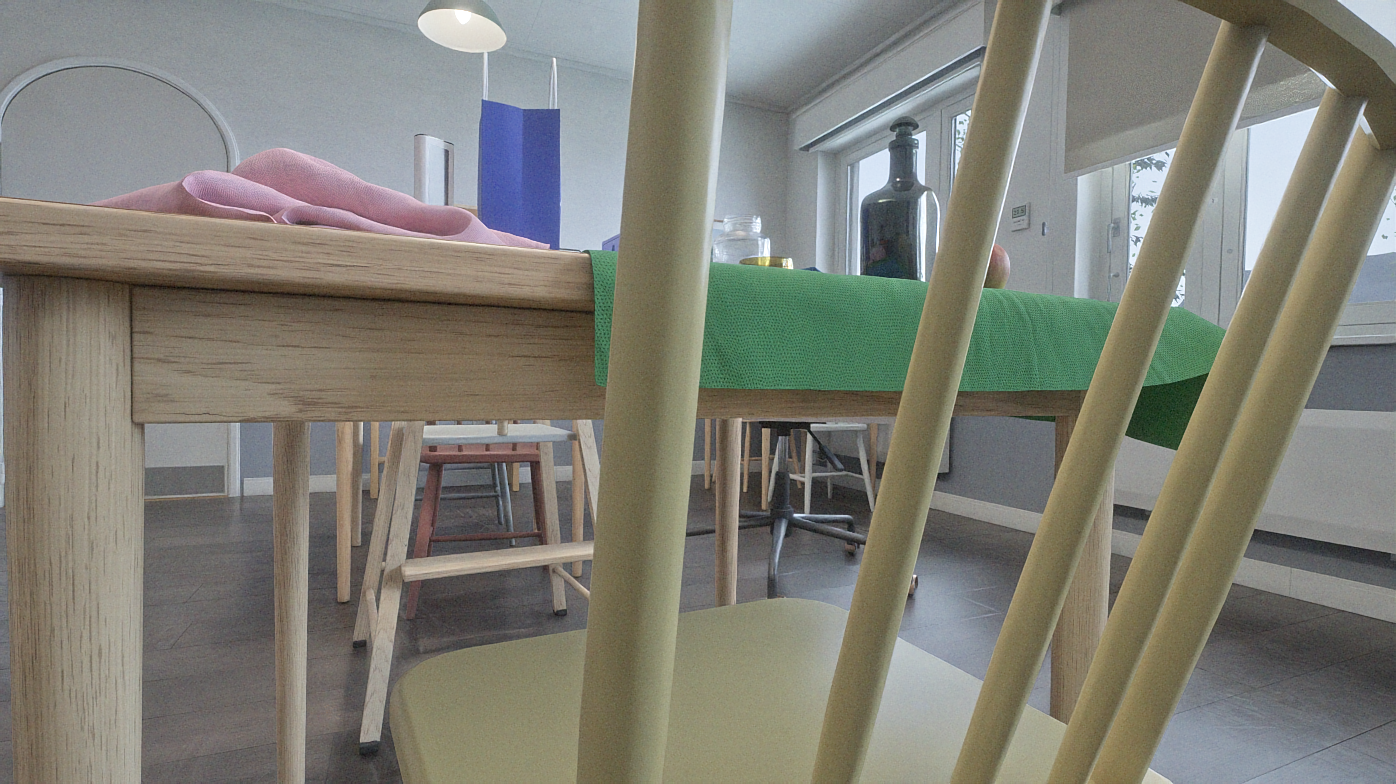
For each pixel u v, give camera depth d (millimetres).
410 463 1280
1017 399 548
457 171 4019
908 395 186
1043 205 3004
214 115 3498
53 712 291
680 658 518
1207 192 197
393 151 3871
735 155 4791
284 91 3639
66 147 3262
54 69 3234
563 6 3632
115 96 3333
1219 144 193
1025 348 469
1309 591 2116
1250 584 2261
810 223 4690
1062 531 231
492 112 692
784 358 385
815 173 4637
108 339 299
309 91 3688
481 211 689
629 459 159
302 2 3631
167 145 3425
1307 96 2103
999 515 3200
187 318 316
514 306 378
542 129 709
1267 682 1528
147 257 277
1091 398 222
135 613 315
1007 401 543
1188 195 197
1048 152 2983
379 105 3833
